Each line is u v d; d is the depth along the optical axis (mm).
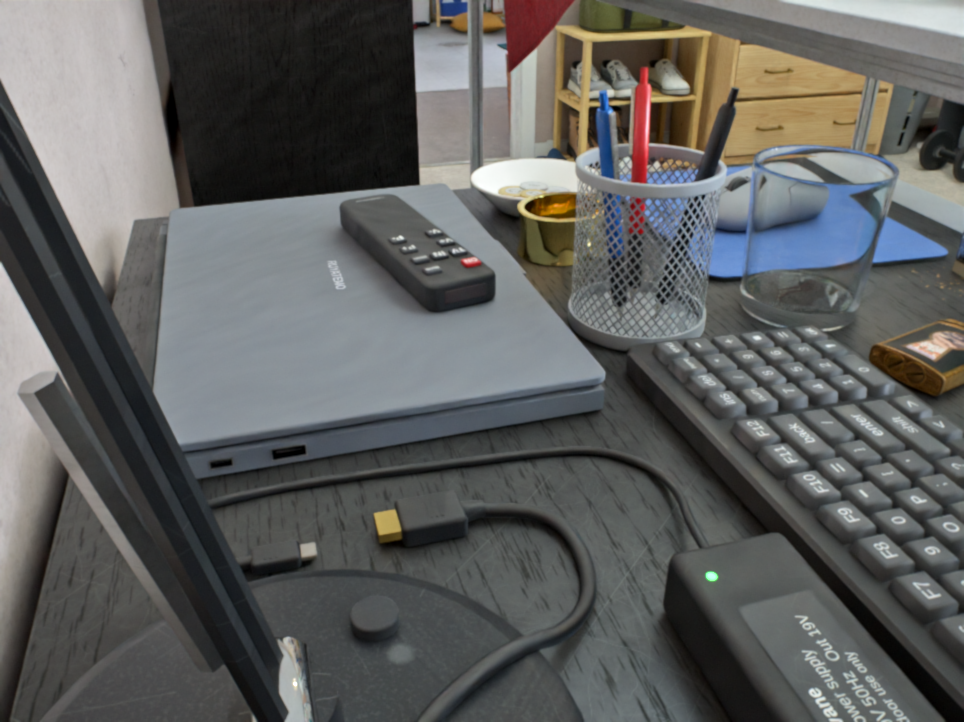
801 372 414
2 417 359
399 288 498
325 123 1265
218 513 352
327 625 273
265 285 503
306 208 625
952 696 253
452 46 5924
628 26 2953
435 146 3606
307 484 365
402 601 283
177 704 245
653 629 296
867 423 374
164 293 494
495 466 380
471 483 369
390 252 502
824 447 356
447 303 466
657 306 493
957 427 385
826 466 344
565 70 3262
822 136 3211
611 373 452
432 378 407
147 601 308
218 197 1275
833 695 237
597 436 400
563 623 283
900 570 294
